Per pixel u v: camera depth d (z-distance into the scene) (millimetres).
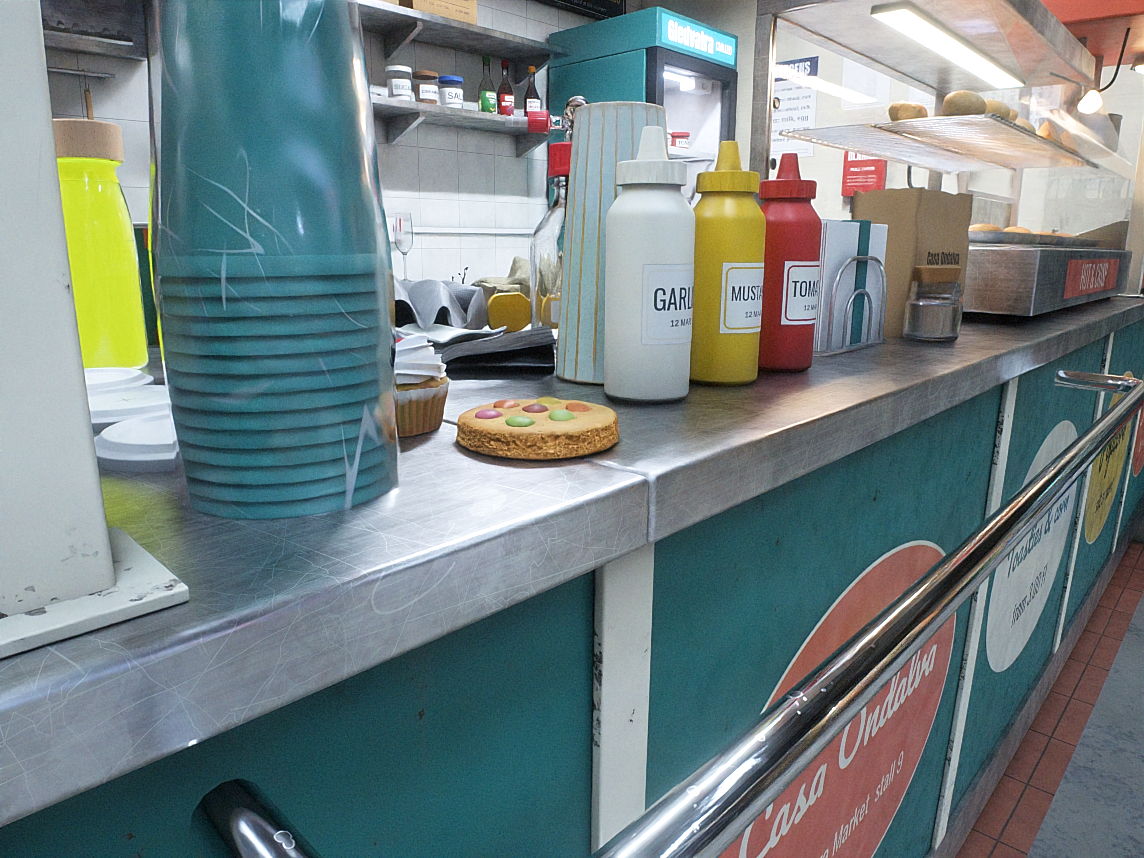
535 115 649
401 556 253
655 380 486
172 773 233
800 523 534
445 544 265
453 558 265
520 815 362
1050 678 1544
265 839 194
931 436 714
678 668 446
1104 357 1390
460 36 2860
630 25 3037
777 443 424
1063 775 1457
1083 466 559
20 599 199
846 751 691
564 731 376
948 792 1017
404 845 310
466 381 573
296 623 224
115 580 218
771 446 420
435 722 312
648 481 346
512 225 3420
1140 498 2482
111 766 191
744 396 521
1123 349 1589
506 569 285
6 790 173
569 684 373
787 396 522
